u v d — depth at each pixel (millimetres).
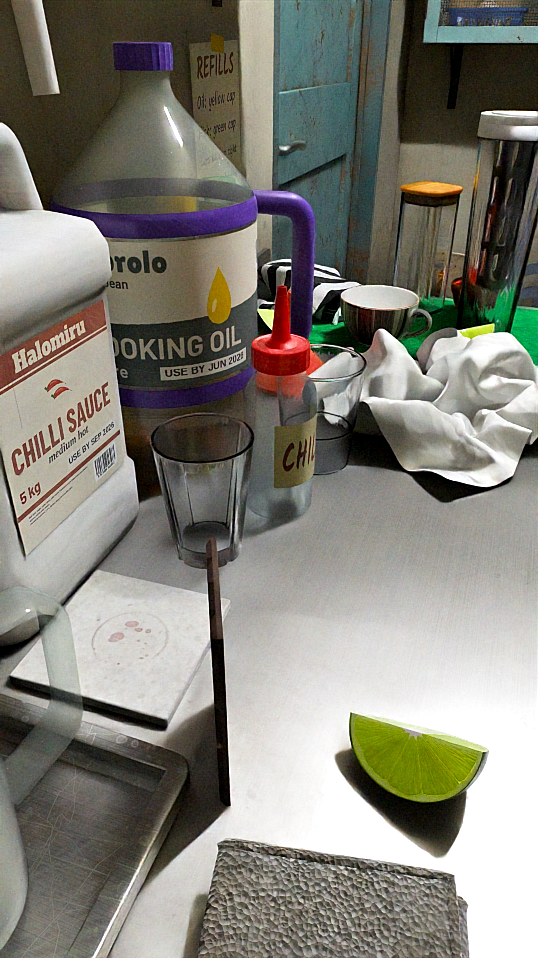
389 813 345
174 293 505
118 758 355
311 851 300
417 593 484
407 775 339
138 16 675
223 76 866
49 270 382
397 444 621
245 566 509
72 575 464
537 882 317
